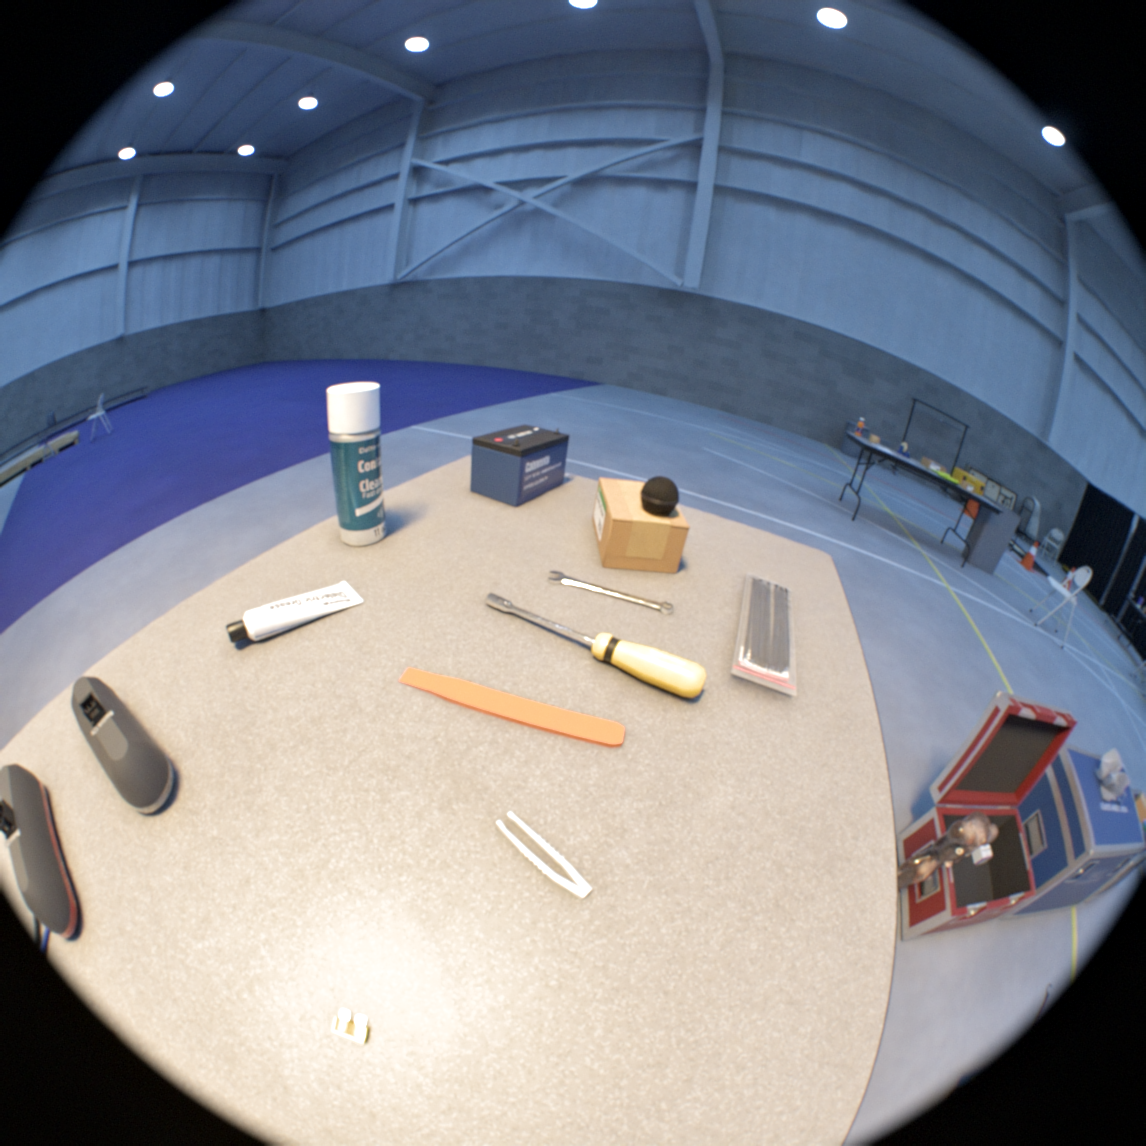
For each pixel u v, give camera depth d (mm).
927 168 3174
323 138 7503
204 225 7277
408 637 366
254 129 5048
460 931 162
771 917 174
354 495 450
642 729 312
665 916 181
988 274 3862
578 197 7084
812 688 366
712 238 6570
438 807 232
